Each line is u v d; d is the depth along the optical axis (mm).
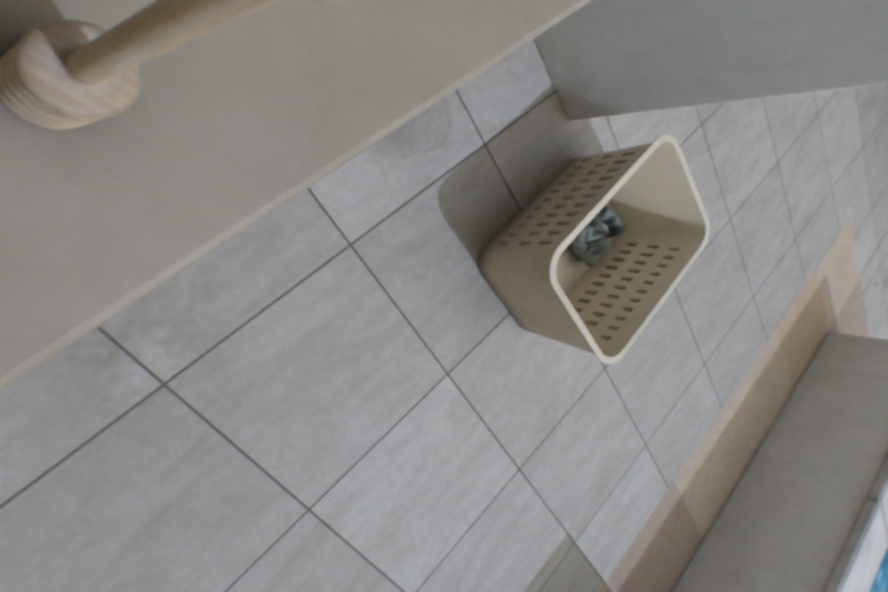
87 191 143
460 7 206
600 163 1561
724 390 2485
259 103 166
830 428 2735
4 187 133
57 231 140
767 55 1234
